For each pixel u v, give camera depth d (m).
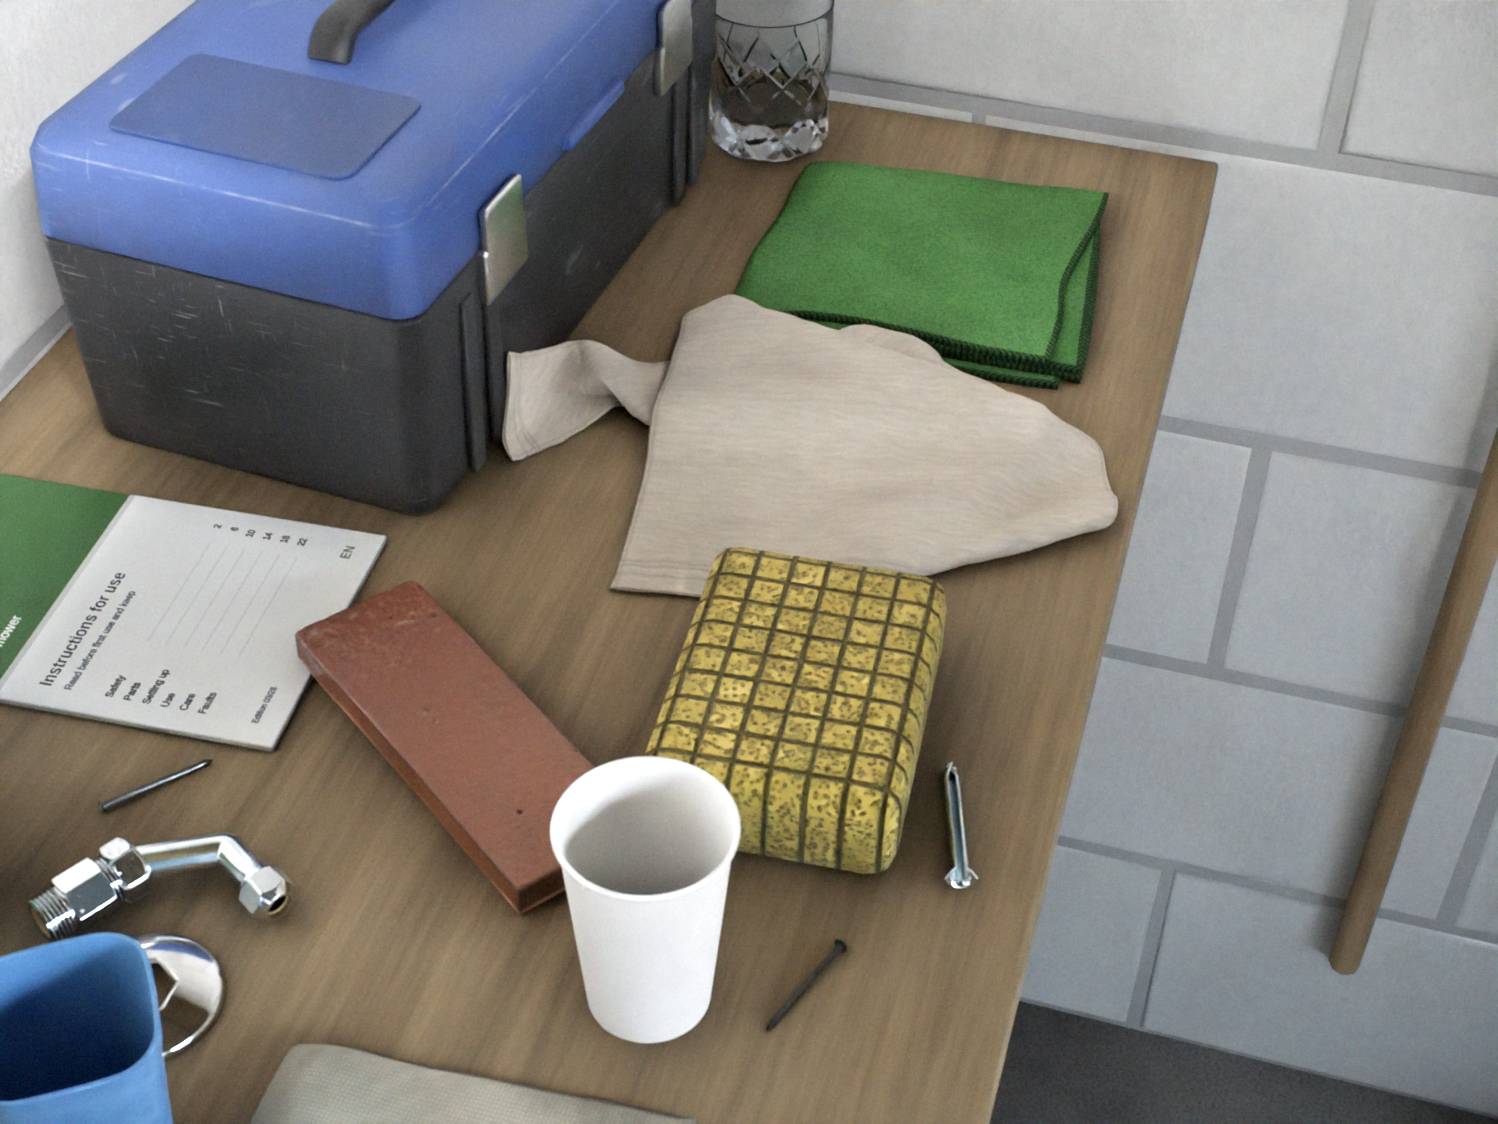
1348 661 1.587
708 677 0.904
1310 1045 1.867
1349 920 1.712
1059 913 1.855
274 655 0.976
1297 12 1.285
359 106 1.007
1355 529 1.511
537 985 0.841
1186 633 1.616
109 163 0.980
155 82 1.021
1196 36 1.313
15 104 1.099
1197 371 1.465
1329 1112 1.861
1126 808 1.751
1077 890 1.830
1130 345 1.183
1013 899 0.879
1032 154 1.340
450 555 1.037
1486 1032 1.792
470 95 1.021
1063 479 1.082
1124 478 1.092
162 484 1.075
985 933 0.865
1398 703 1.598
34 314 1.155
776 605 0.940
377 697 0.936
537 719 0.929
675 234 1.262
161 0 1.219
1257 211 1.376
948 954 0.856
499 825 0.882
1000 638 0.999
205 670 0.968
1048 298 1.191
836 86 1.410
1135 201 1.299
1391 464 1.469
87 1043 0.758
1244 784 1.696
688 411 1.095
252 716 0.946
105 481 1.076
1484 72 1.274
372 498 1.058
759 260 1.224
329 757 0.933
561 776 0.904
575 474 1.087
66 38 1.133
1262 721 1.649
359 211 0.946
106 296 1.031
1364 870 1.669
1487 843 1.661
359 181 0.959
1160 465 1.525
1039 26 1.339
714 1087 0.806
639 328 1.187
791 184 1.308
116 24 1.178
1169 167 1.331
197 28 1.068
